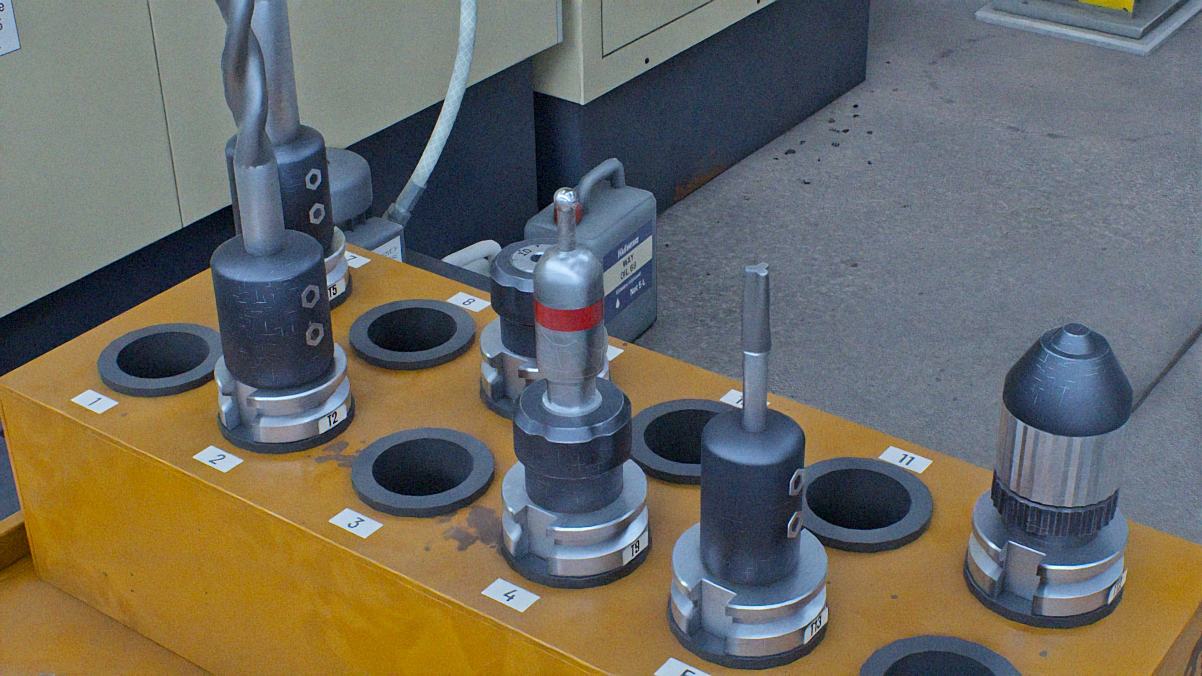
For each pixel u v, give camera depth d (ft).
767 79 10.633
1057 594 2.313
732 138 10.492
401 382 2.893
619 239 8.378
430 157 6.769
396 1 7.558
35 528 3.050
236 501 2.625
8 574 3.133
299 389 2.692
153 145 6.673
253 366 2.667
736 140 10.538
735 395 2.840
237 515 2.640
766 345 2.133
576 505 2.396
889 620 2.351
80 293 6.805
